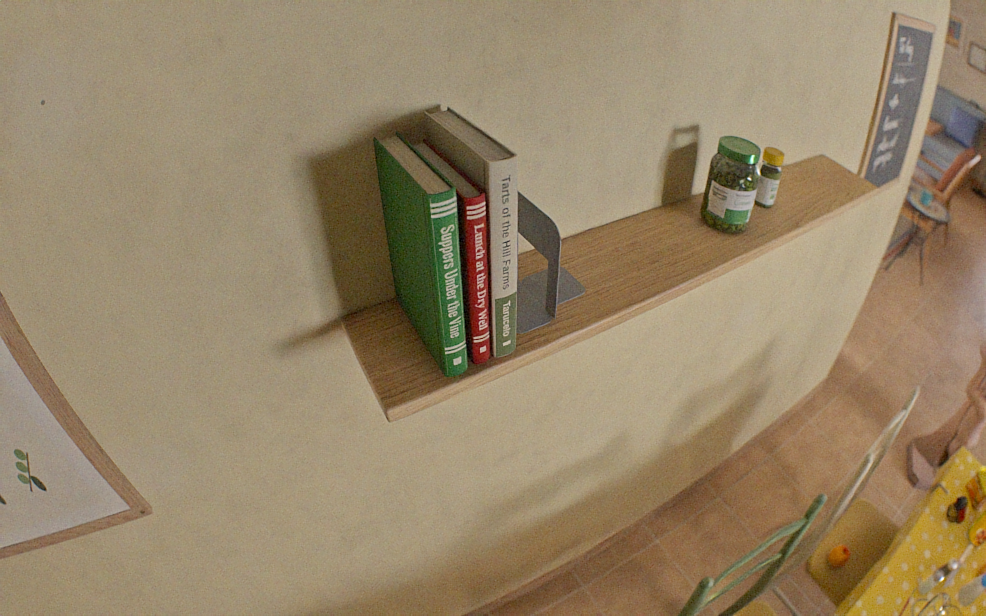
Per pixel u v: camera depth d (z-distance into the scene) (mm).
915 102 1223
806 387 2107
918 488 1774
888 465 1908
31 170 367
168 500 686
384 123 555
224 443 685
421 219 482
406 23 500
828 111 982
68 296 456
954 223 3563
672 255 751
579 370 1011
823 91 931
